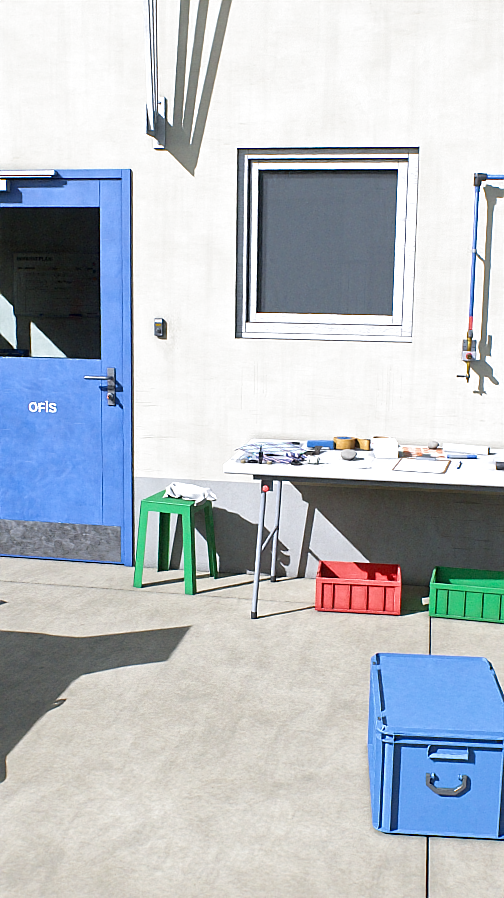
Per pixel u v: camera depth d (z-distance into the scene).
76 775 3.204
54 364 5.384
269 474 4.484
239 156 5.055
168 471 5.369
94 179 5.177
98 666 4.095
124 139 5.115
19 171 5.195
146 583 5.198
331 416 5.162
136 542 5.470
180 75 5.011
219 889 2.618
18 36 5.124
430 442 4.963
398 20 4.784
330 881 2.660
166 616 4.704
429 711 2.968
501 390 4.987
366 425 5.137
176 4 4.956
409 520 5.179
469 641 4.433
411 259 4.988
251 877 2.673
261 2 4.882
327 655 4.249
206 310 5.187
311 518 5.271
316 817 2.976
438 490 5.127
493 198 4.842
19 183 5.252
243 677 4.006
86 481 5.463
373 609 4.762
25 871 2.683
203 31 4.955
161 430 5.338
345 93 4.884
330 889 2.625
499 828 2.862
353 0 4.805
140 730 3.528
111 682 3.937
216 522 5.369
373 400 5.109
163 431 5.337
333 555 5.283
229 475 5.312
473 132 4.808
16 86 5.169
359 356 5.085
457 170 4.850
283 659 4.199
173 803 3.043
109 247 5.223
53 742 3.427
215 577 5.293
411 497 5.158
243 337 5.206
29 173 5.187
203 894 2.596
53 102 5.148
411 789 2.865
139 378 5.312
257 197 5.093
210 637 4.441
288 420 5.206
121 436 5.384
